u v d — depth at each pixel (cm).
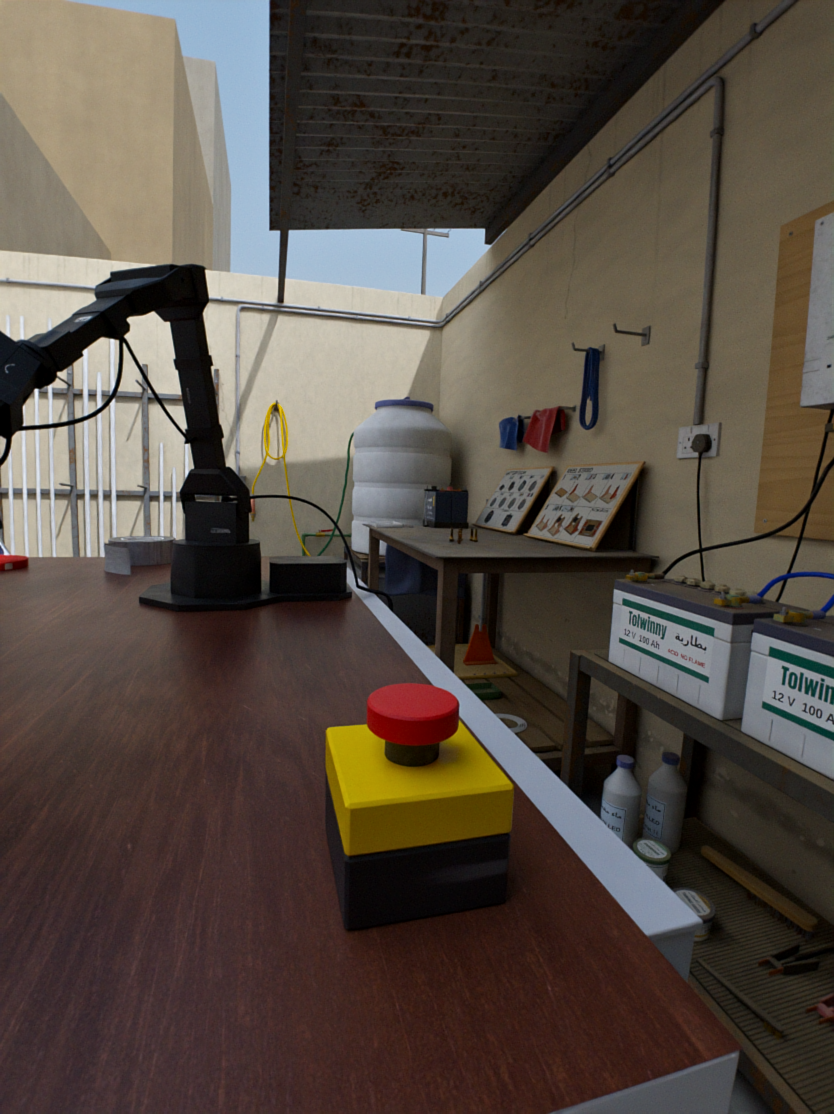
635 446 172.0
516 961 19.2
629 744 168.1
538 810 28.8
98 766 31.6
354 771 22.0
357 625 66.5
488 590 272.5
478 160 213.7
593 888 23.0
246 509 78.1
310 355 350.6
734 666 90.0
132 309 59.0
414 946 19.8
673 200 153.4
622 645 117.2
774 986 91.2
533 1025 16.8
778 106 119.0
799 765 75.9
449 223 271.7
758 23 120.3
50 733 35.4
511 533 219.4
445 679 49.5
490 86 171.6
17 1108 13.6
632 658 113.9
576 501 187.1
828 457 108.7
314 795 29.6
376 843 20.1
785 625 80.4
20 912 20.4
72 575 93.5
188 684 45.2
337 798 22.0
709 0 132.4
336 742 24.5
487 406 291.3
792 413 116.6
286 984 18.0
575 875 23.8
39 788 28.9
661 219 158.5
